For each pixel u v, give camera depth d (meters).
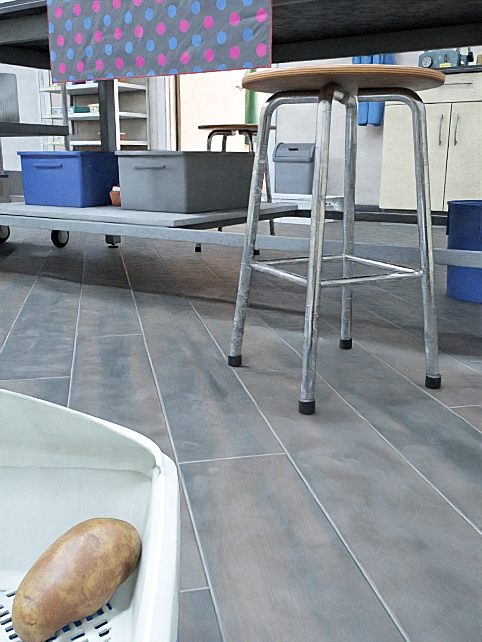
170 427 0.952
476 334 1.457
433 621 0.555
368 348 1.348
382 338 1.423
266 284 2.025
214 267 2.335
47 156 2.117
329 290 1.935
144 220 1.740
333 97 0.983
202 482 0.791
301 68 0.913
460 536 0.679
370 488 0.777
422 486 0.782
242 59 1.369
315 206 0.959
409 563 0.634
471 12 1.716
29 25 1.767
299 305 1.738
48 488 0.519
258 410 1.016
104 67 1.580
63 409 0.481
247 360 1.266
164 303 1.758
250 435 0.925
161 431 0.938
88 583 0.454
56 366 1.227
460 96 3.392
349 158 1.200
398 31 1.974
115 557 0.468
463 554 0.648
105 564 0.463
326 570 0.623
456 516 0.717
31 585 0.446
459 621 0.555
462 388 1.115
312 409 0.999
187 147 5.440
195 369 1.212
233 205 2.062
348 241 1.258
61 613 0.441
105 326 1.518
